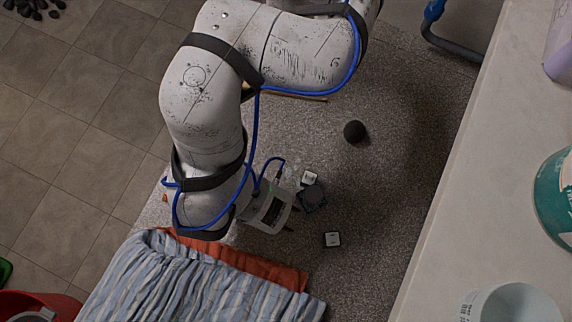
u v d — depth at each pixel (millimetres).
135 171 1659
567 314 290
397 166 736
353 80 786
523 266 300
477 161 324
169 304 594
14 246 1570
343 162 738
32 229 1589
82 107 1742
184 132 375
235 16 386
